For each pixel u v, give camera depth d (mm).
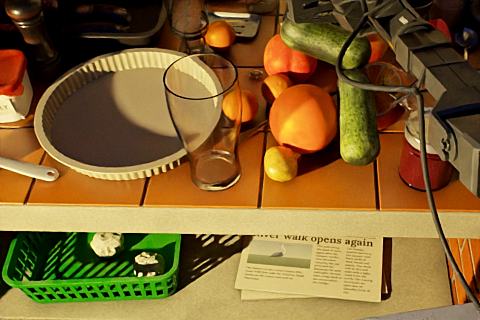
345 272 1280
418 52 613
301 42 926
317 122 860
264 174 903
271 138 949
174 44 1103
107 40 1049
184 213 872
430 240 1345
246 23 1139
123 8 1106
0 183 897
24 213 883
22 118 975
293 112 858
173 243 1344
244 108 932
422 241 1343
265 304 1248
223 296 1261
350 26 767
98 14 1093
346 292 1250
